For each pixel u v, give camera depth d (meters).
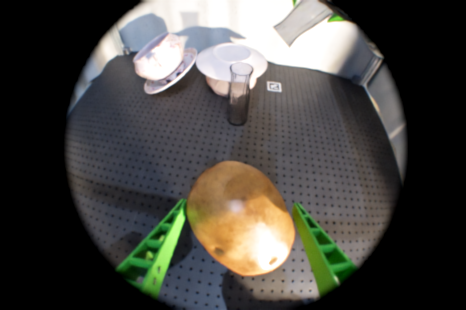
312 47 0.708
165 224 0.090
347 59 0.714
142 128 0.529
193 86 0.659
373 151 0.537
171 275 0.318
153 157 0.473
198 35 0.738
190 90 0.646
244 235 0.092
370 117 0.636
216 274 0.327
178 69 0.580
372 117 0.638
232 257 0.095
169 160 0.472
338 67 0.761
